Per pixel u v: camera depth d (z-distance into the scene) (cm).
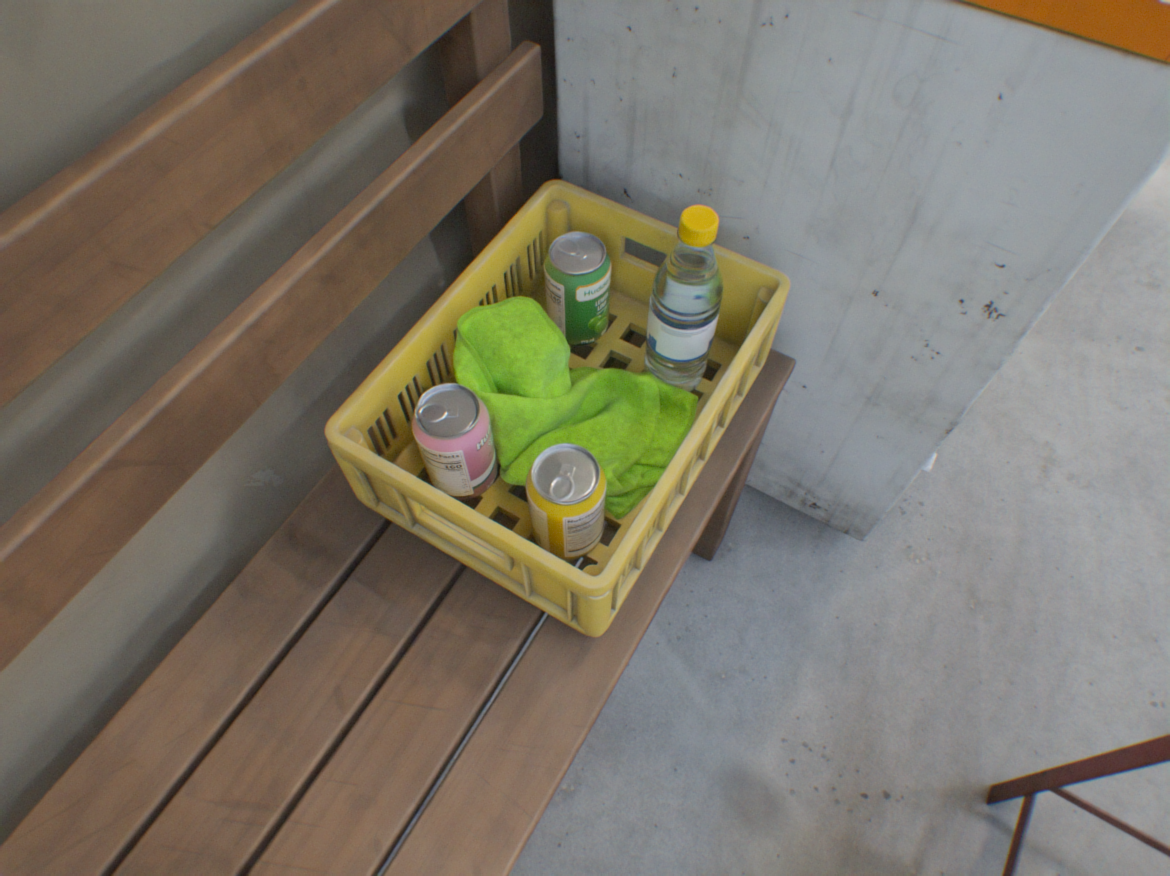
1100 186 58.9
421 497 61.3
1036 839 99.2
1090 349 139.8
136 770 62.2
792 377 94.5
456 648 67.3
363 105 67.1
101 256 41.5
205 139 43.8
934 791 102.0
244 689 65.5
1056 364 138.1
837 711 107.2
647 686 108.8
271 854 59.2
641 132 78.2
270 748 63.1
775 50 64.3
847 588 116.3
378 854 59.2
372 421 68.4
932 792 102.0
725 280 76.2
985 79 57.5
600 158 83.9
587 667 66.6
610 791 101.8
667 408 77.4
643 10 67.9
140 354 58.2
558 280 74.1
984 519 122.3
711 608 114.6
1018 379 136.3
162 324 58.7
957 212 66.7
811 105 66.3
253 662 66.6
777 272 72.7
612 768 103.2
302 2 47.0
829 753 104.4
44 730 67.2
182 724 64.0
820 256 78.2
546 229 82.0
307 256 56.5
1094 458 128.2
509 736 63.7
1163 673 110.1
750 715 106.8
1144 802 101.5
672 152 78.1
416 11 54.1
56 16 42.9
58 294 40.3
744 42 65.2
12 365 39.8
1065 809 101.0
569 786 102.1
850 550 119.5
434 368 74.0
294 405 77.5
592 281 73.9
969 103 59.4
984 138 60.8
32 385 51.6
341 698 65.2
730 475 76.4
